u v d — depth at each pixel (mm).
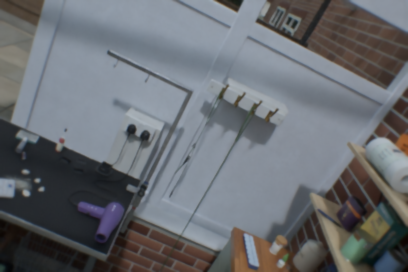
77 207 1555
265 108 1723
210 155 2003
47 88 1915
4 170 1547
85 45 1809
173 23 1735
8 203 1403
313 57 1739
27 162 1657
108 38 1786
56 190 1585
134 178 1933
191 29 1740
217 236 2163
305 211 2083
